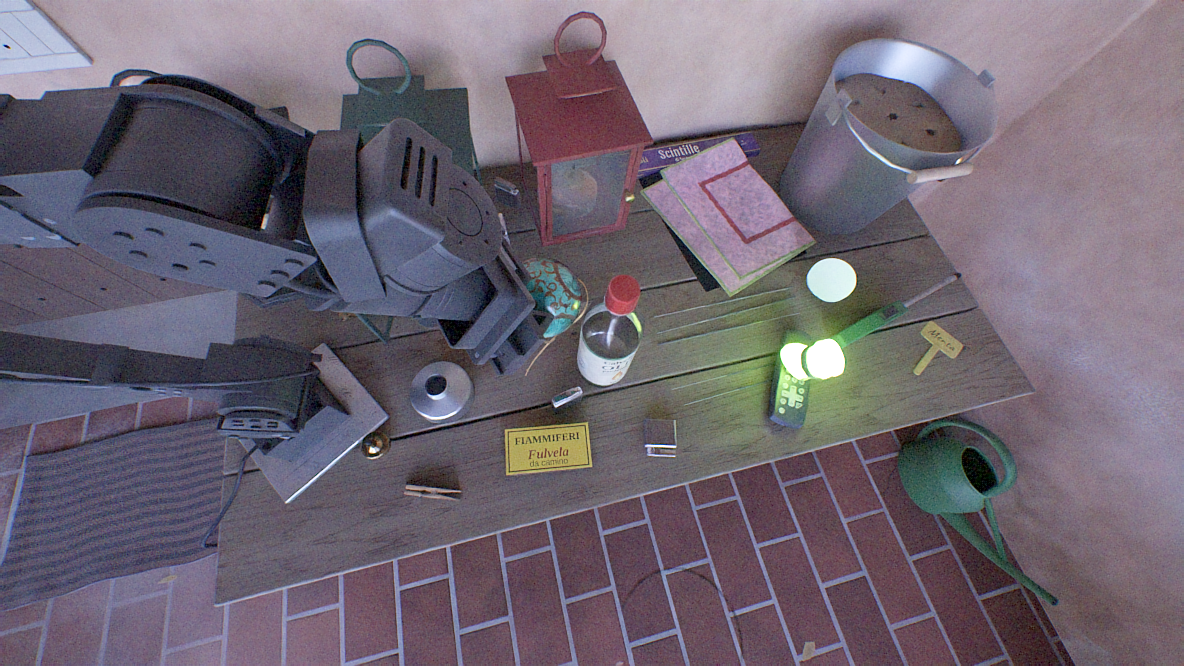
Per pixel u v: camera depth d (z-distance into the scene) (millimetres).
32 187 171
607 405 639
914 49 669
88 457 1266
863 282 748
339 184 191
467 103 585
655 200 791
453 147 536
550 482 593
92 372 370
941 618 1218
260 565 537
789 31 707
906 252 778
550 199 633
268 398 438
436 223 196
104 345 383
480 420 636
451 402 588
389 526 562
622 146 569
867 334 709
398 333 668
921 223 806
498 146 778
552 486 591
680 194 793
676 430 630
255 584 529
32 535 1183
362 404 613
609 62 618
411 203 187
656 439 610
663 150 826
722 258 745
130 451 1279
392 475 586
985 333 720
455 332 327
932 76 680
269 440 525
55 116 177
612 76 599
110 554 1173
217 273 206
